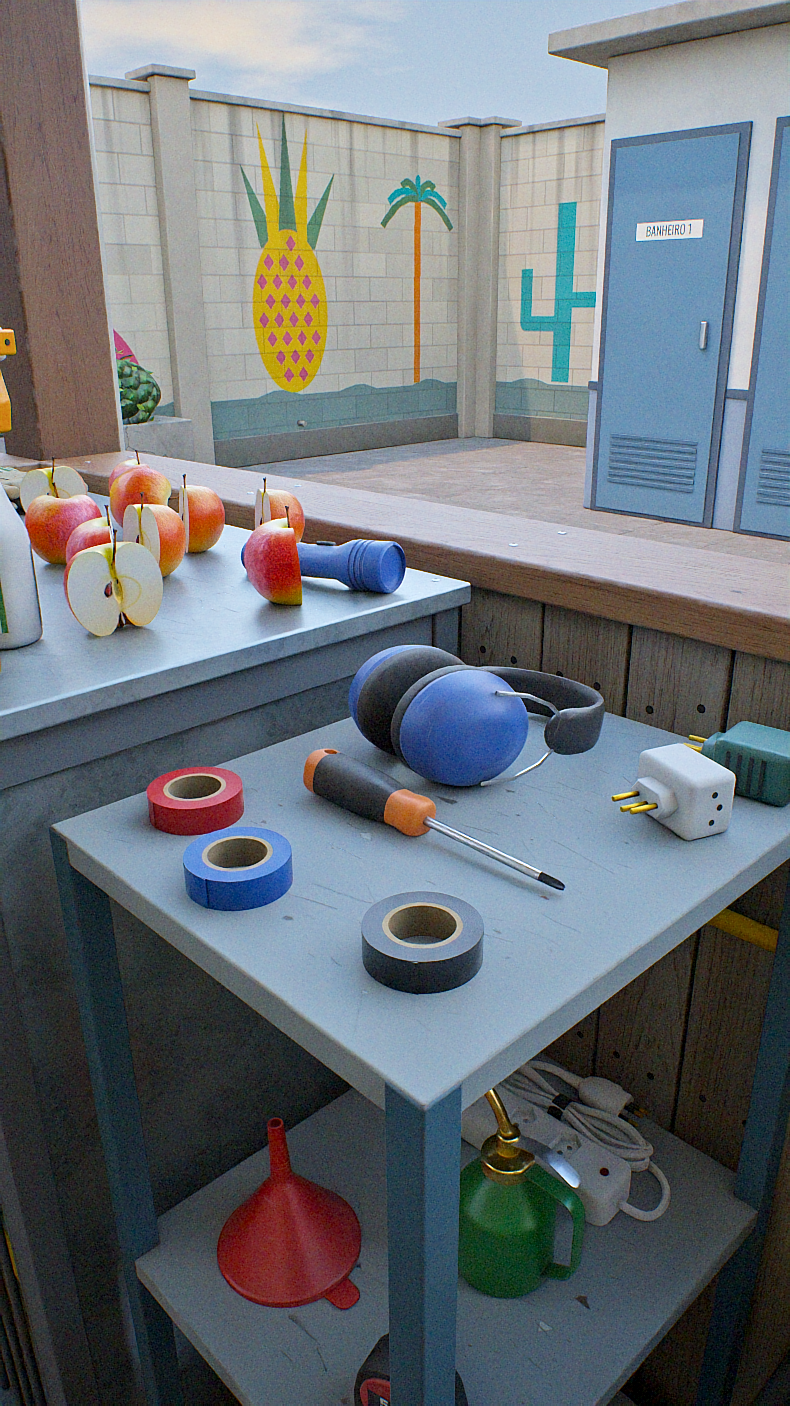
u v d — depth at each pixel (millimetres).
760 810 651
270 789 688
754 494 5520
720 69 5054
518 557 894
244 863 593
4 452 6243
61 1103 760
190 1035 836
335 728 787
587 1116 887
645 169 5460
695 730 818
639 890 563
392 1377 499
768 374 5279
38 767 661
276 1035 911
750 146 5050
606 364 5979
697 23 4811
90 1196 806
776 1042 749
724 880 572
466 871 585
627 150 5505
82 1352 827
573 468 8019
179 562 915
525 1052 460
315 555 877
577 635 880
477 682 656
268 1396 670
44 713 636
